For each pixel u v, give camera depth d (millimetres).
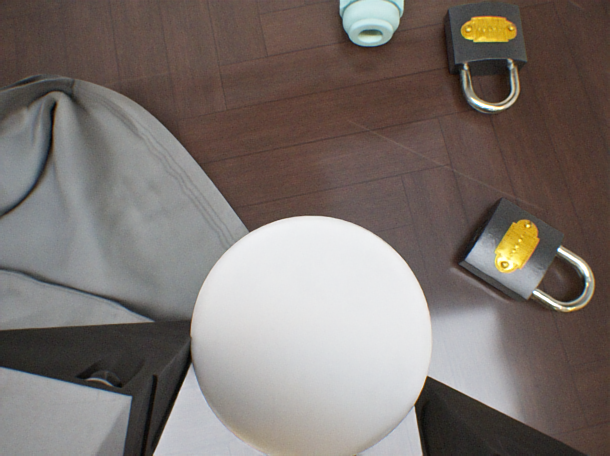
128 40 343
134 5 349
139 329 109
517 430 104
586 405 285
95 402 65
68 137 295
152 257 304
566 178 317
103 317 283
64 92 315
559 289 301
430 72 335
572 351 292
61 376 72
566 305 284
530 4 347
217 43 342
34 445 56
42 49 342
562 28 342
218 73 336
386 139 324
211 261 304
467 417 105
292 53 339
